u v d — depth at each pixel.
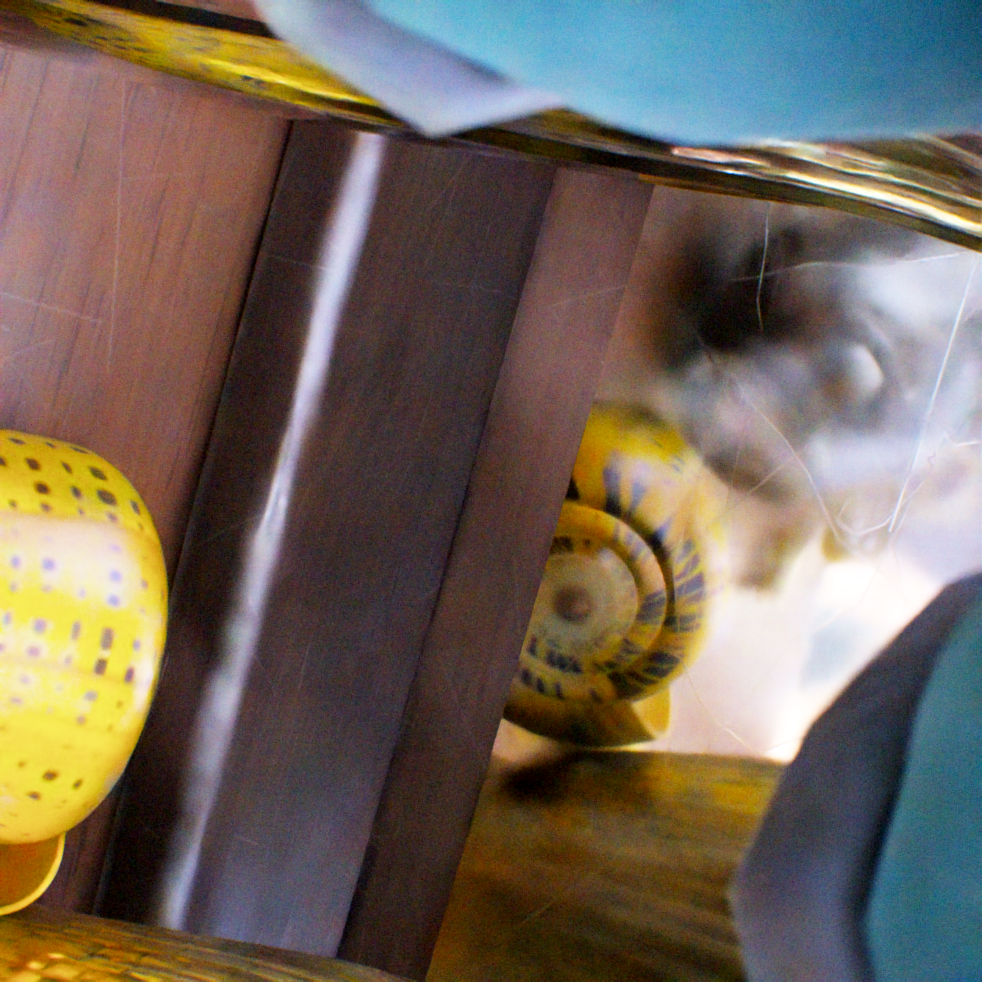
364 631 0.396
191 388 0.374
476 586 0.368
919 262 0.330
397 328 0.377
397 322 0.376
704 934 0.350
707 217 0.346
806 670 0.341
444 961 0.373
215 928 0.393
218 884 0.389
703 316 0.347
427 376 0.387
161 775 0.383
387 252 0.369
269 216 0.370
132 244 0.354
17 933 0.301
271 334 0.369
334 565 0.385
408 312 0.378
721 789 0.348
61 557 0.295
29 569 0.292
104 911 0.391
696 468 0.348
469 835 0.370
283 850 0.400
